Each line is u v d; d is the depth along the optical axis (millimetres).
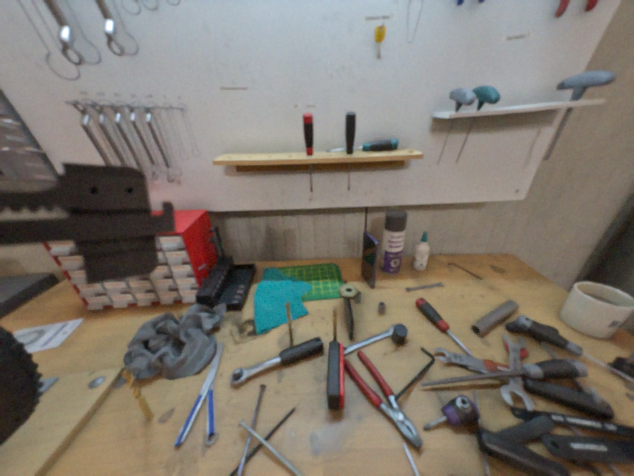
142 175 141
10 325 691
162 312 693
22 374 345
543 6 587
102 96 637
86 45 596
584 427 447
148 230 129
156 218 130
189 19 573
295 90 633
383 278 792
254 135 679
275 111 653
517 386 485
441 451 416
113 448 442
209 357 551
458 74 631
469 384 503
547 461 389
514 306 656
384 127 678
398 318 646
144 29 581
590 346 586
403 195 771
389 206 972
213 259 782
